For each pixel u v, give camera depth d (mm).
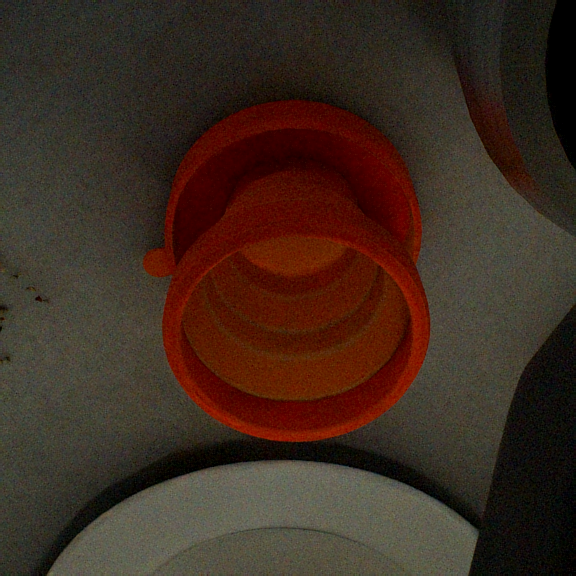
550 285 498
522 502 69
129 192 476
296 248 484
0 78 453
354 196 468
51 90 455
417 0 442
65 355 511
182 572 558
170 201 459
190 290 405
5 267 488
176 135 465
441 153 470
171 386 519
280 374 454
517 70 296
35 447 533
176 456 537
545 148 305
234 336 454
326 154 467
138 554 539
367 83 456
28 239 485
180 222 480
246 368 451
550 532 61
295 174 454
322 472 516
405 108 461
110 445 533
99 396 521
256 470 515
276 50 450
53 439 531
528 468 70
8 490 545
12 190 475
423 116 463
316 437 435
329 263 485
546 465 66
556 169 307
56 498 547
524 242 489
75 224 482
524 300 502
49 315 502
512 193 479
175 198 457
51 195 476
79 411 524
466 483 546
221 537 544
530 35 291
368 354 448
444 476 544
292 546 551
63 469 539
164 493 520
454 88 458
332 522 533
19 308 500
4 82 454
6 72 452
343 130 446
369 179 472
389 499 524
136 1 440
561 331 73
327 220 397
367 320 453
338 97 459
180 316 410
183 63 452
